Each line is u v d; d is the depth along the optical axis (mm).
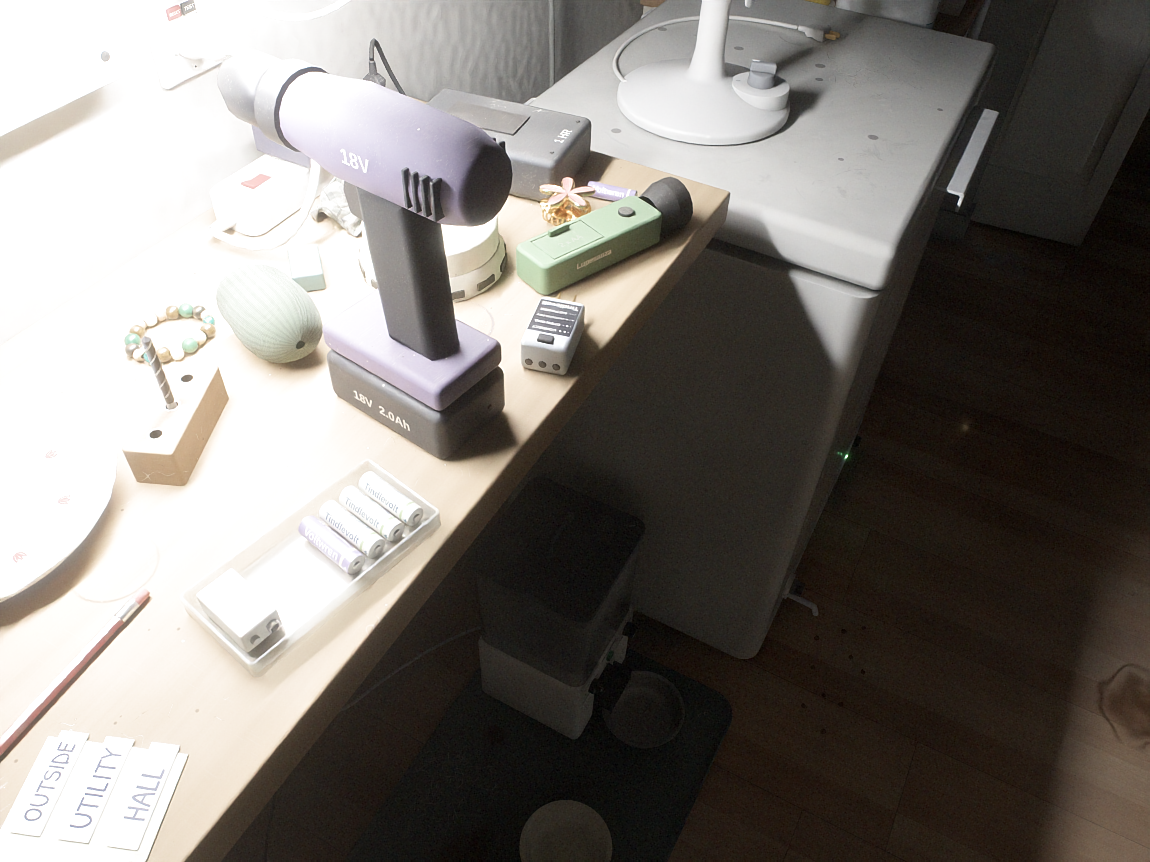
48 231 710
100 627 531
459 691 1465
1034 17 2012
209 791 466
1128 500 1798
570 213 826
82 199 726
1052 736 1436
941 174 1036
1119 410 1985
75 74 647
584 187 833
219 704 500
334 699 524
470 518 607
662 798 1348
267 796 493
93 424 623
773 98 1040
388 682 1472
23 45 604
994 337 2151
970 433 1919
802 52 1219
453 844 1290
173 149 789
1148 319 2223
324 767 1368
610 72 1154
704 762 1389
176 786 467
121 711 495
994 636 1566
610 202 878
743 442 1156
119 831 448
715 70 1046
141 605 543
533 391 686
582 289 778
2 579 545
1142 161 2802
